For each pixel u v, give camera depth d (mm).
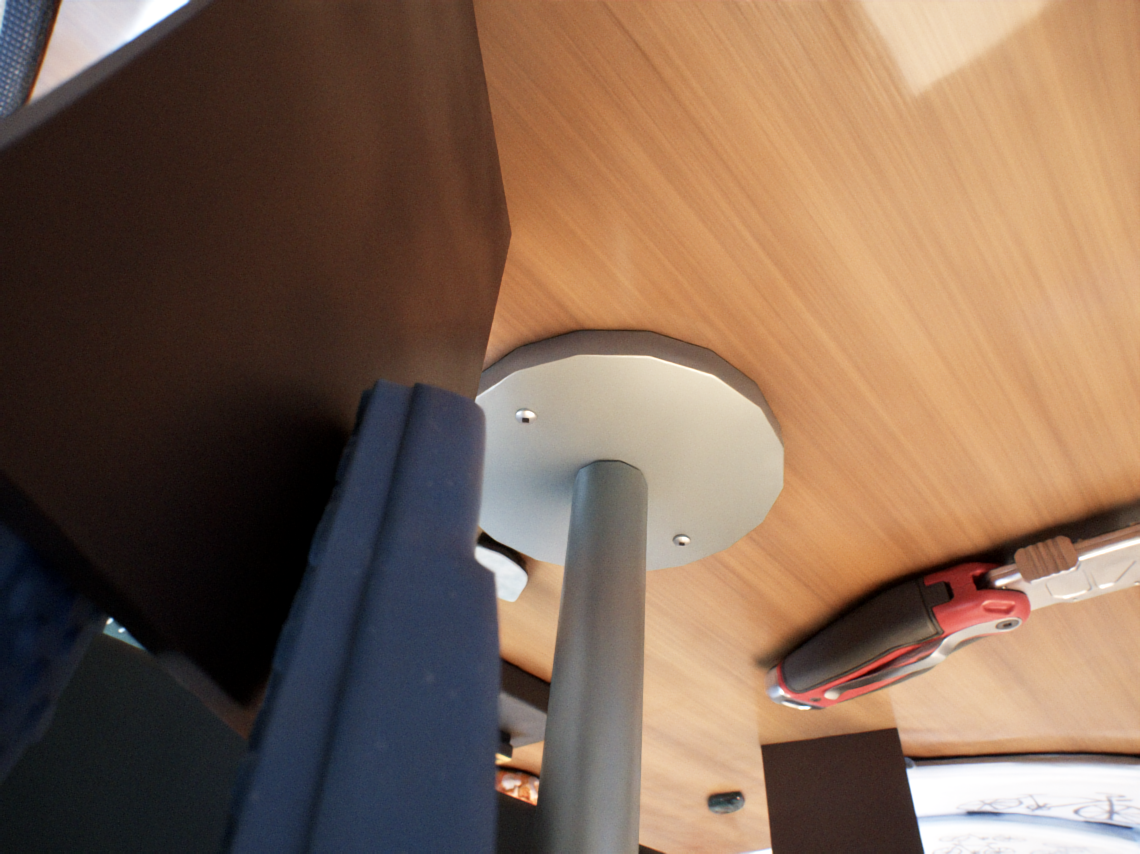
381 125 79
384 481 51
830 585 255
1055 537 219
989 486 210
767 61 128
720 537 220
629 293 166
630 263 160
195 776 120
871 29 122
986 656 288
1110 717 326
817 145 138
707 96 133
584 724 149
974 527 225
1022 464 202
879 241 153
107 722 114
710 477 199
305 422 61
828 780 345
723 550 243
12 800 99
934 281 159
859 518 225
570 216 153
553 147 142
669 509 211
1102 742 348
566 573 179
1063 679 300
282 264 57
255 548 53
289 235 58
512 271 164
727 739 369
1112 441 193
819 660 267
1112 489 207
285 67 58
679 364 169
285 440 57
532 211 152
